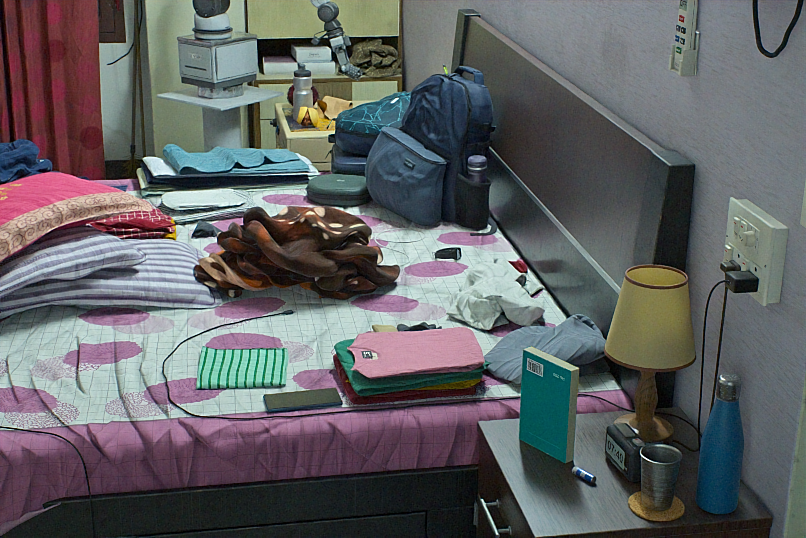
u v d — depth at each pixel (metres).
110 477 2.556
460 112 3.729
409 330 3.029
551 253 3.298
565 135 3.181
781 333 2.224
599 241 2.918
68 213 3.118
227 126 5.206
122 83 5.835
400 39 5.816
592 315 2.988
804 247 2.125
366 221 3.870
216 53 5.022
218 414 2.654
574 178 3.102
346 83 5.698
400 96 4.240
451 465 2.683
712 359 2.524
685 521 2.242
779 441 2.254
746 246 2.269
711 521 2.243
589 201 2.991
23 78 5.648
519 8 3.807
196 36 5.078
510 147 3.671
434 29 5.082
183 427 2.609
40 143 5.740
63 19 5.560
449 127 3.756
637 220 2.692
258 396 2.736
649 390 2.483
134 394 2.741
